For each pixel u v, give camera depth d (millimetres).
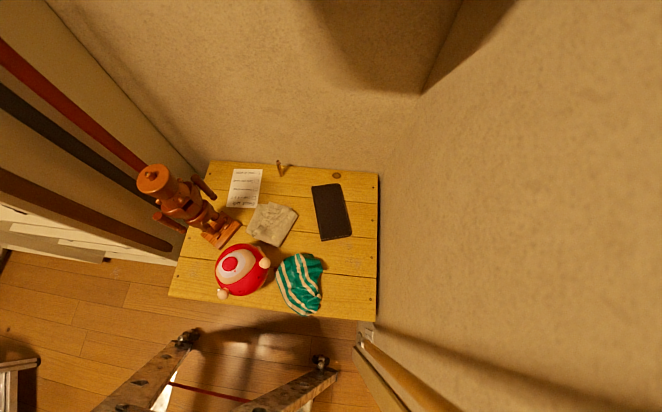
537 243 178
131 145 599
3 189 317
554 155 168
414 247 448
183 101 573
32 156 379
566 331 146
